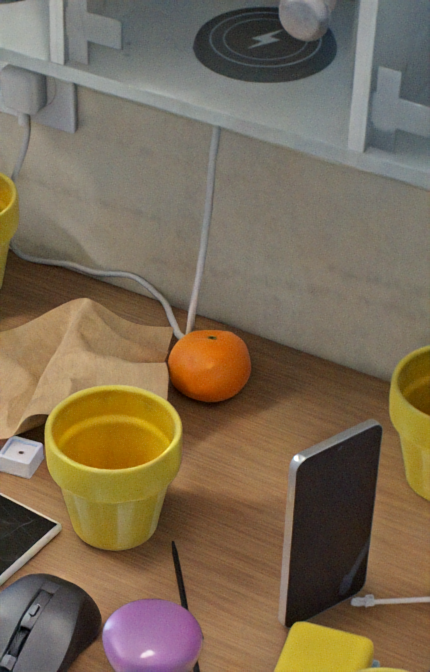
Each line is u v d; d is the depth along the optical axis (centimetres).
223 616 139.8
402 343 158.9
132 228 169.1
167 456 139.2
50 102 165.0
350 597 140.6
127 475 138.1
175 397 159.4
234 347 156.8
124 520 142.4
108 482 138.5
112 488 138.8
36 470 153.1
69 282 172.6
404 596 140.6
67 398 144.6
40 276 173.5
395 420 144.7
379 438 131.5
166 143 161.3
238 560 144.2
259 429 155.8
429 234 151.0
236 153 157.6
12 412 158.3
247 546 145.3
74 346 156.0
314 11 116.6
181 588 141.7
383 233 153.6
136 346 159.6
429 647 136.6
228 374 155.7
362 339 161.1
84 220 172.0
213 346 156.4
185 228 165.5
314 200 155.7
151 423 145.8
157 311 168.7
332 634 132.5
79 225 172.7
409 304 156.1
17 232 177.8
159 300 169.2
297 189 156.1
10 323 168.2
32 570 144.3
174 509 148.9
